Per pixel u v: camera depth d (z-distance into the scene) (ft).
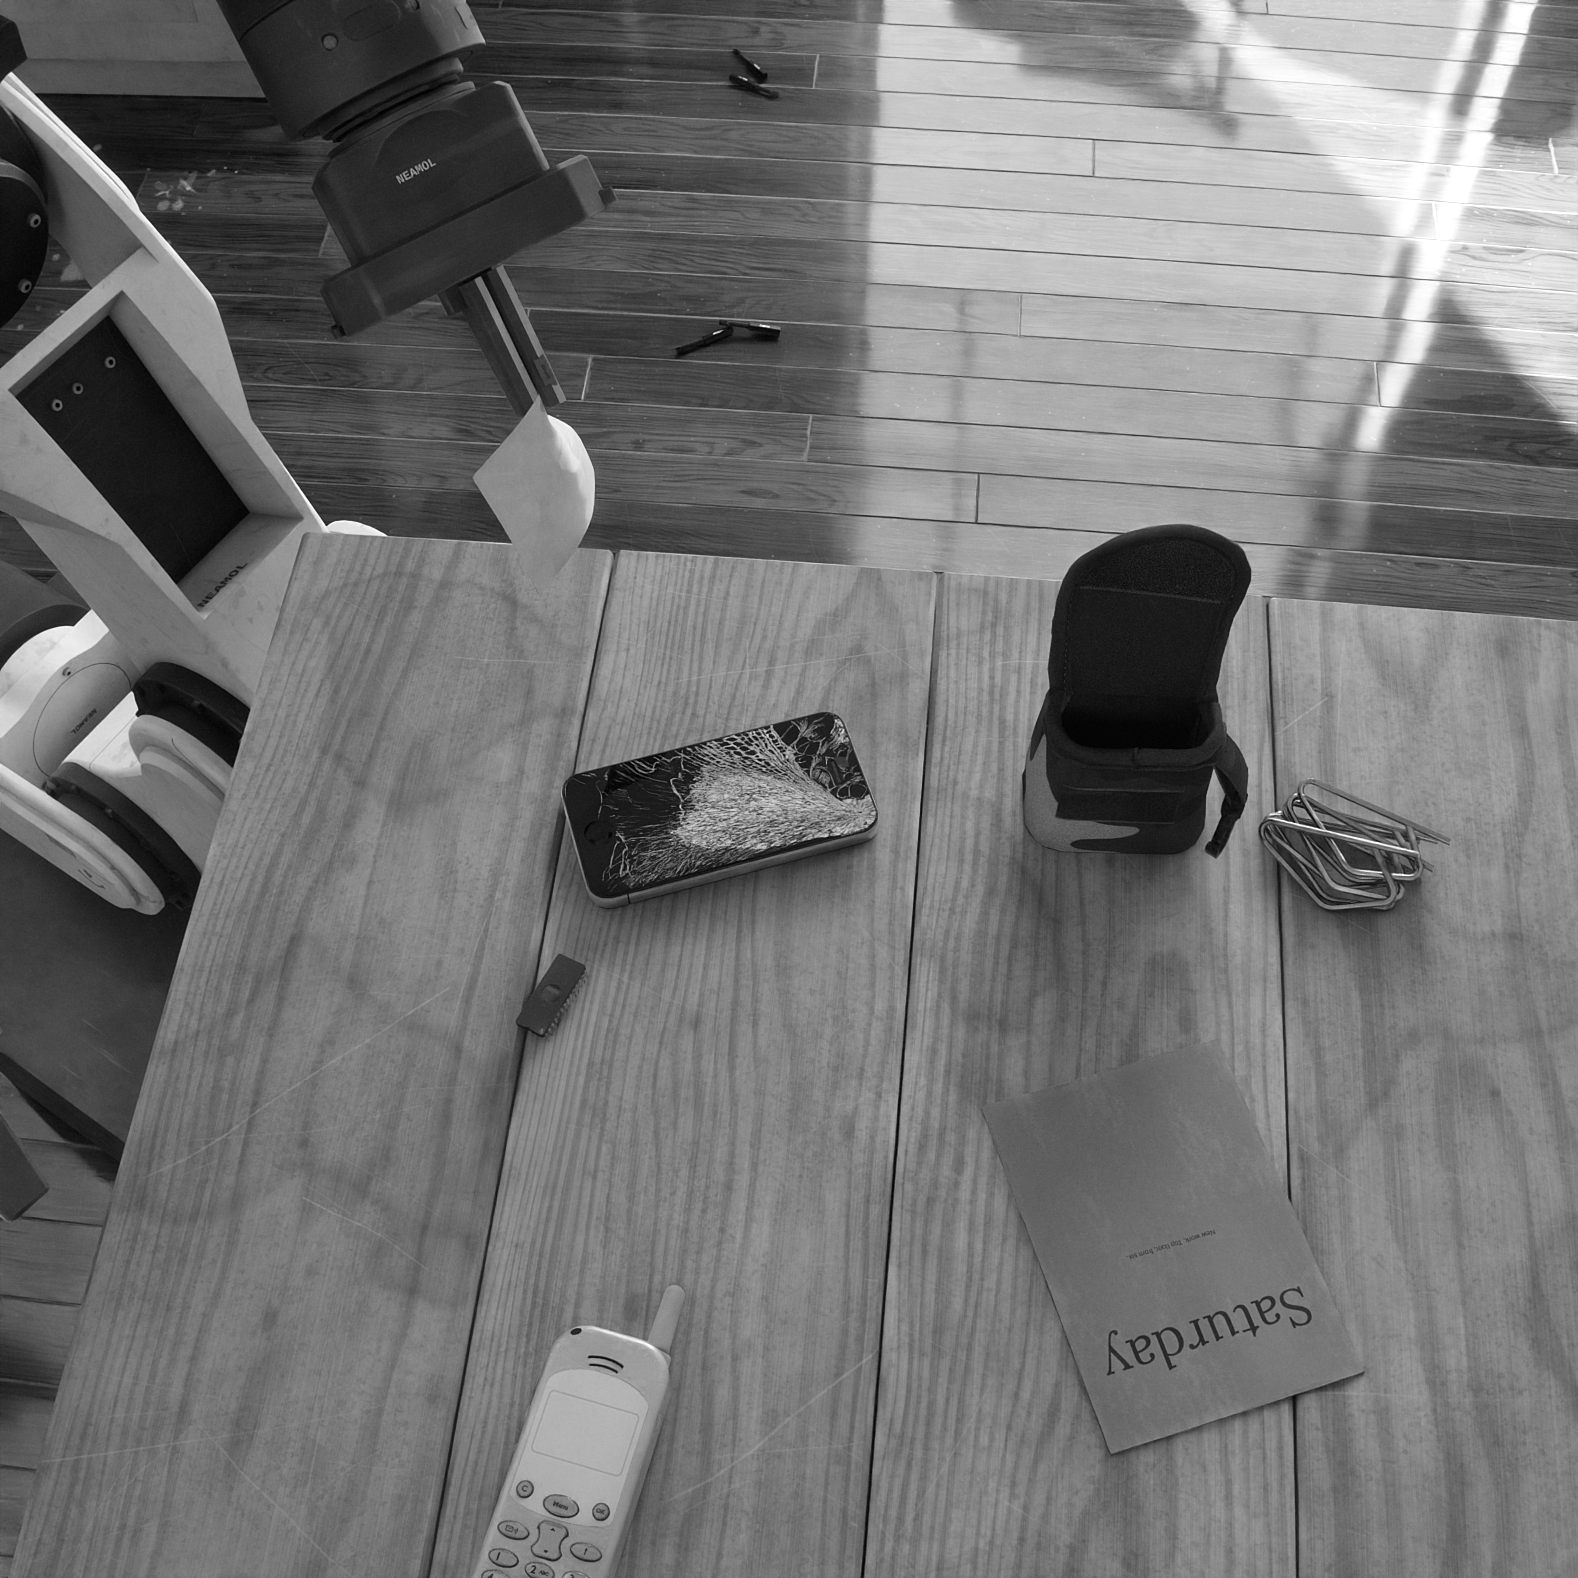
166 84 7.487
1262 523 6.235
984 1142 2.532
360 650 2.980
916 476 6.369
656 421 6.526
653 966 2.681
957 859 2.759
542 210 2.441
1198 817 2.700
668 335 6.741
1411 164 7.152
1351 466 6.357
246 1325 2.424
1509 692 2.890
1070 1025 2.618
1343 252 6.899
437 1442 2.342
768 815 2.763
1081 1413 2.342
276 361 6.727
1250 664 2.927
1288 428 6.450
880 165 7.192
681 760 2.816
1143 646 2.534
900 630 2.976
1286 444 6.413
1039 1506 2.285
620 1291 2.438
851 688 2.920
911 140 7.264
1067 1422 2.337
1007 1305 2.416
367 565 3.069
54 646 4.670
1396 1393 2.343
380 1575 2.259
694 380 6.622
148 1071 2.615
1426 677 2.907
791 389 6.589
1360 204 7.036
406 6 2.309
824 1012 2.638
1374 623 2.963
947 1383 2.366
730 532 6.262
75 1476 2.325
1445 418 6.463
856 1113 2.559
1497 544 6.172
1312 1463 2.301
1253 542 6.194
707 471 6.402
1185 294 6.797
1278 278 6.833
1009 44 7.565
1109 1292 2.417
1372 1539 2.251
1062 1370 2.371
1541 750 2.833
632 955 2.691
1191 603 2.478
